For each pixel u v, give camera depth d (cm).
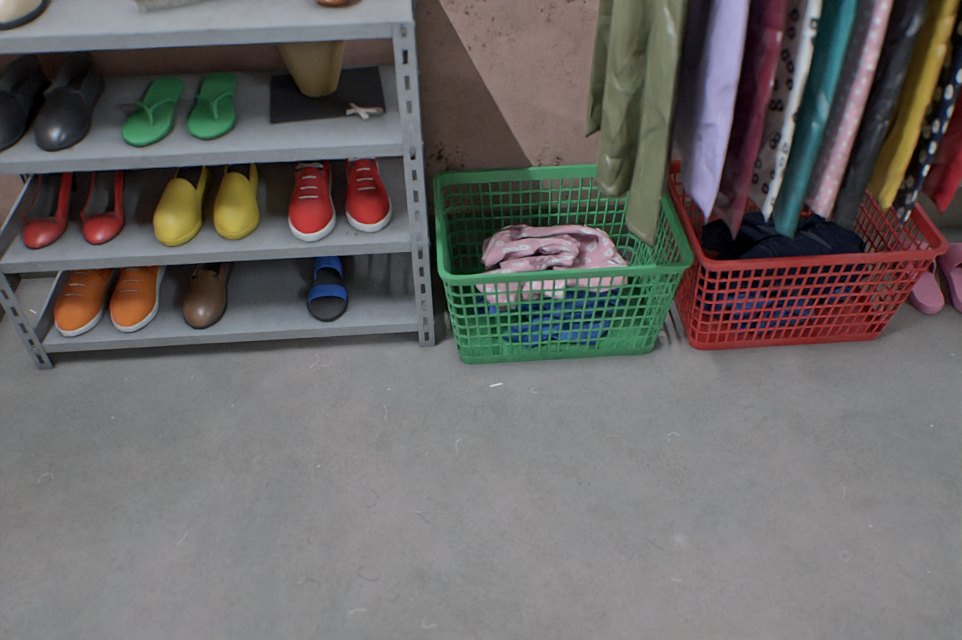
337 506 167.2
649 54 145.6
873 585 154.0
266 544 161.2
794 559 158.0
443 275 171.6
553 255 192.4
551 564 157.7
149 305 193.1
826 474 171.7
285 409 185.3
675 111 152.4
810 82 142.4
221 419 183.4
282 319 194.3
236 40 143.4
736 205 153.4
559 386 189.4
